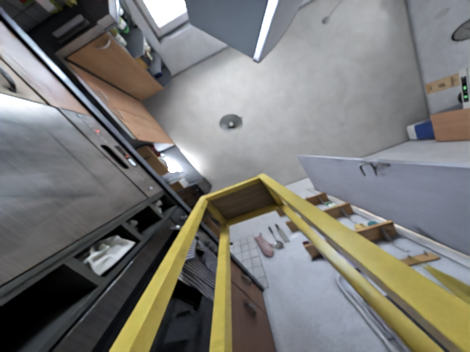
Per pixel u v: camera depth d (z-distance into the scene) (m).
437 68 1.745
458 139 1.648
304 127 2.142
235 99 2.020
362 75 1.903
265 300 0.879
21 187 0.267
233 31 0.630
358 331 0.617
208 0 0.541
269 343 0.644
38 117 0.375
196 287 0.430
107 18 0.868
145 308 0.197
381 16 1.693
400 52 1.812
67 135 0.416
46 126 0.379
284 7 0.494
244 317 0.604
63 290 0.283
